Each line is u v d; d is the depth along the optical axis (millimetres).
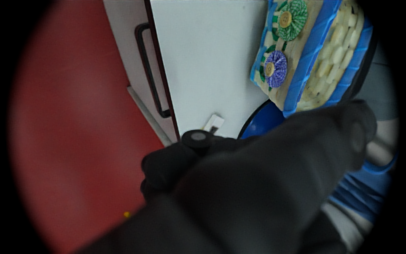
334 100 271
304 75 172
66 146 1028
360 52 226
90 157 1167
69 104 921
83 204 1334
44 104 841
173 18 176
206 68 234
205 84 247
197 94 249
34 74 743
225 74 259
